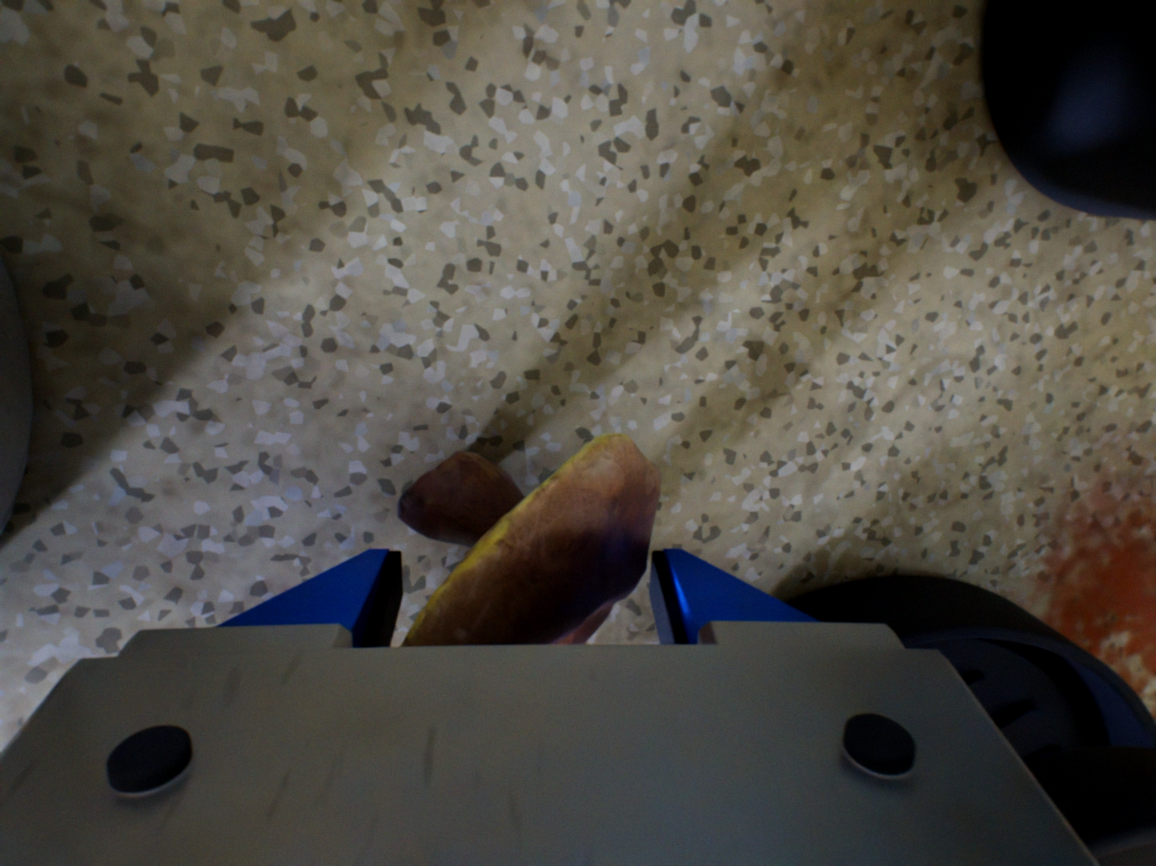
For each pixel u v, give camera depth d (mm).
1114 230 183
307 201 138
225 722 83
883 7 155
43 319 133
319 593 129
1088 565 209
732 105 153
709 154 154
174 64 128
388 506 156
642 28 145
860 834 74
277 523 152
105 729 83
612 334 159
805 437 178
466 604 116
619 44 144
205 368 141
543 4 139
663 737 83
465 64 139
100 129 128
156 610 150
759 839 73
